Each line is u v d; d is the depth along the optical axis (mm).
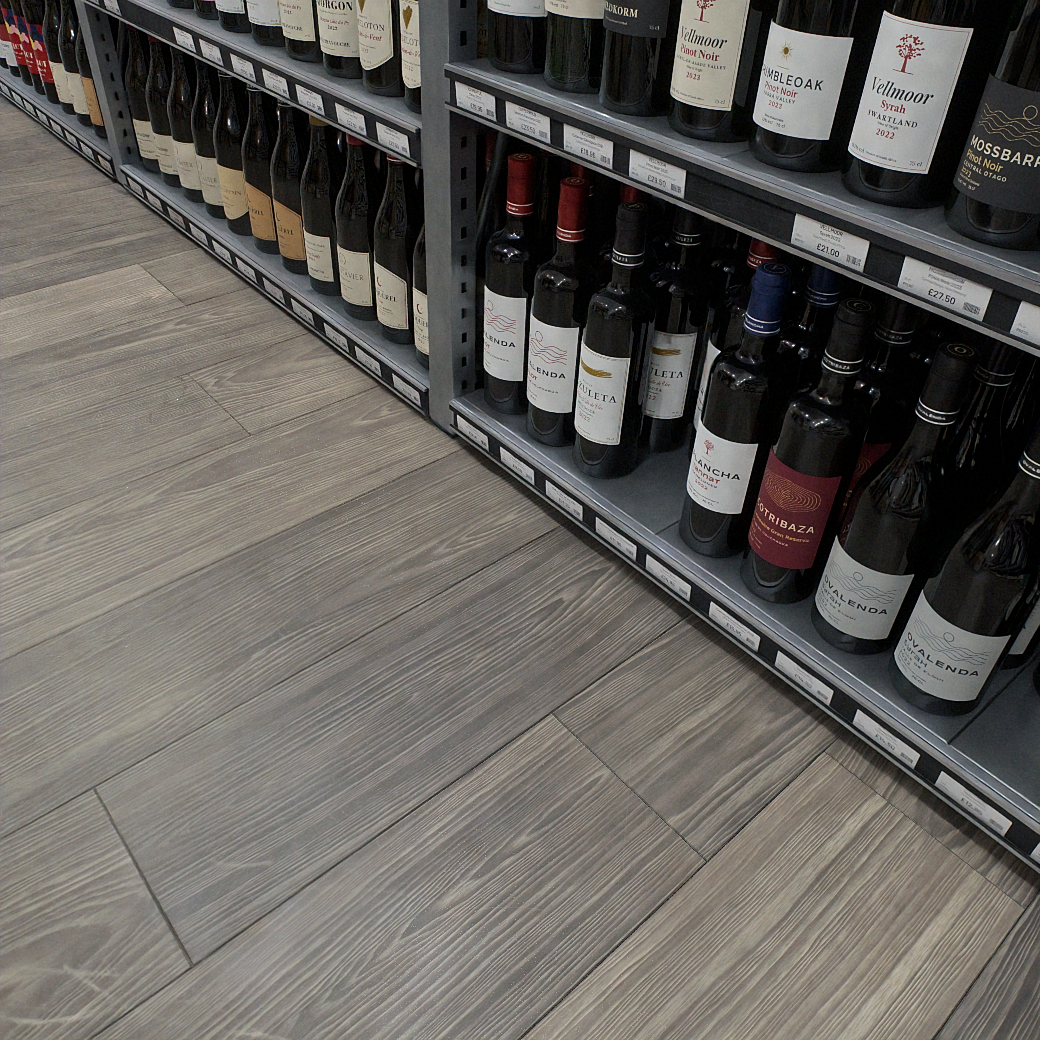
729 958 676
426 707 843
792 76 650
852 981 667
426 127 964
